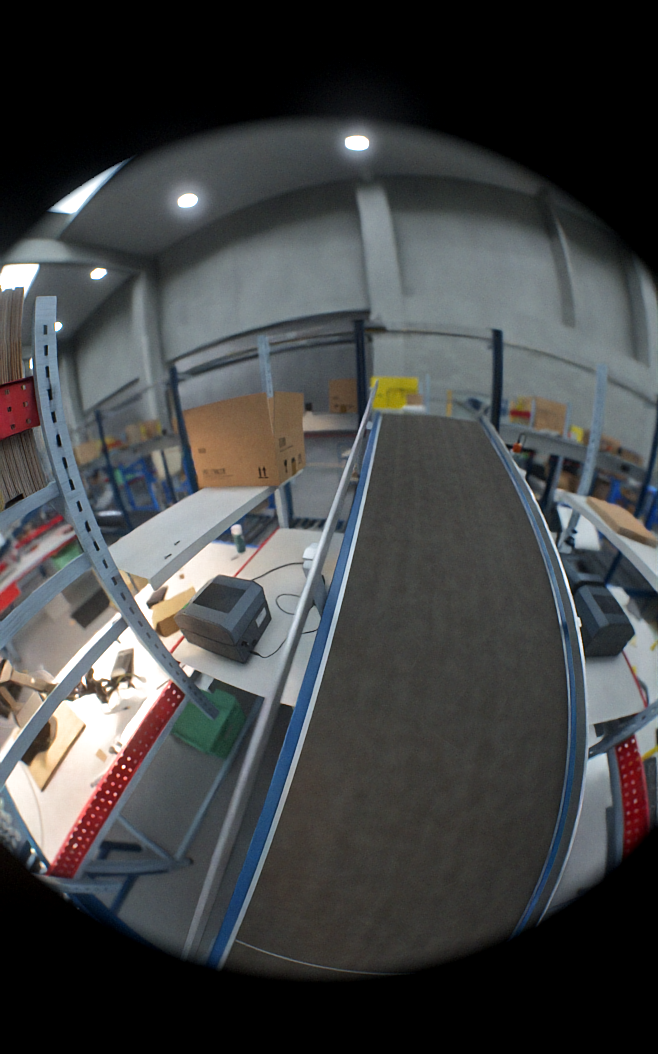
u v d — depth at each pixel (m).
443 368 4.862
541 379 3.967
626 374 2.402
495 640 0.470
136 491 5.286
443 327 4.242
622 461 0.905
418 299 3.991
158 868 0.337
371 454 1.042
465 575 0.594
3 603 1.298
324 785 0.345
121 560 0.514
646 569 0.322
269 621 0.811
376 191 1.958
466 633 0.498
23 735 0.179
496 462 0.898
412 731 0.391
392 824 0.270
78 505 0.382
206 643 0.679
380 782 0.335
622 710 0.288
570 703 0.319
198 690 0.781
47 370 0.217
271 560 1.145
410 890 0.152
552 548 0.540
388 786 0.326
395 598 0.591
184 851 0.527
